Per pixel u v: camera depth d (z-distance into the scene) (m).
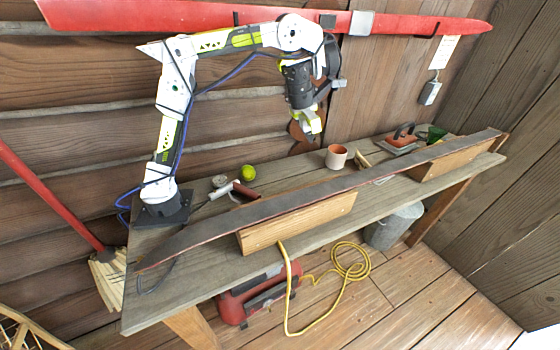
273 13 0.521
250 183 0.737
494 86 0.966
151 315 0.411
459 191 1.102
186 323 0.572
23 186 0.562
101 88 0.492
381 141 1.022
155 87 0.542
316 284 1.256
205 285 0.460
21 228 0.594
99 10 0.391
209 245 0.538
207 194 0.685
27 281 0.732
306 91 0.443
